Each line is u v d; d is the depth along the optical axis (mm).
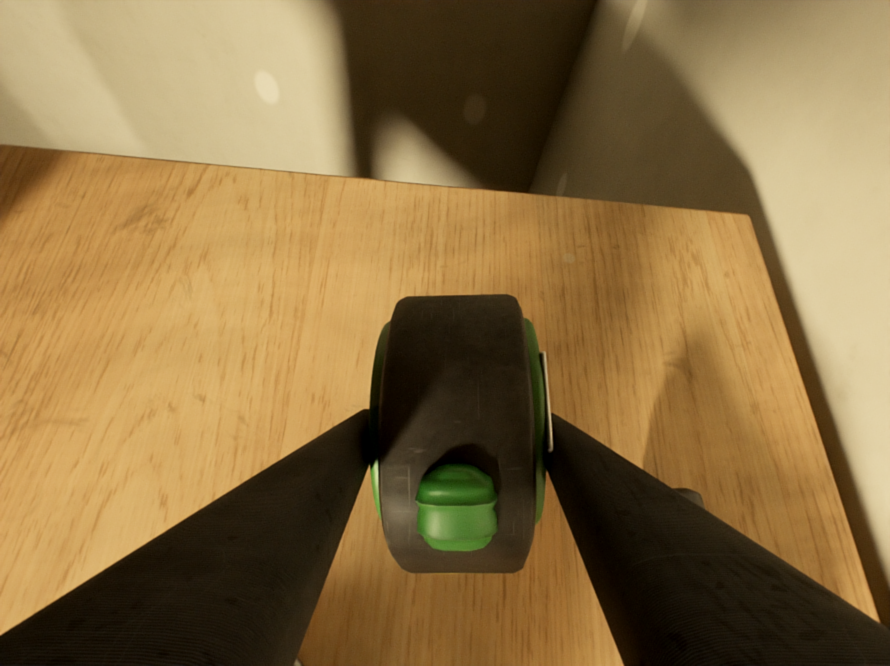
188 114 991
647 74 584
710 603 52
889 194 275
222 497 73
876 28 290
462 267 295
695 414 270
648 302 300
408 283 286
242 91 941
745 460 261
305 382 253
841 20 314
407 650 206
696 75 478
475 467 93
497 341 104
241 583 54
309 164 1108
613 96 684
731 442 265
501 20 811
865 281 286
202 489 225
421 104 960
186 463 229
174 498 222
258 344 259
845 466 291
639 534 66
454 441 95
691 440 263
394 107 967
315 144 1055
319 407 248
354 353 263
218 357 253
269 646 50
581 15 801
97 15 815
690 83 488
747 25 407
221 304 267
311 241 291
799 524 249
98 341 250
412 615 212
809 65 338
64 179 291
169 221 286
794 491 257
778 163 361
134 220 284
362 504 230
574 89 863
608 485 80
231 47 861
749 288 314
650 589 56
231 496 73
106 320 255
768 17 382
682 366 282
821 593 54
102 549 210
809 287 326
